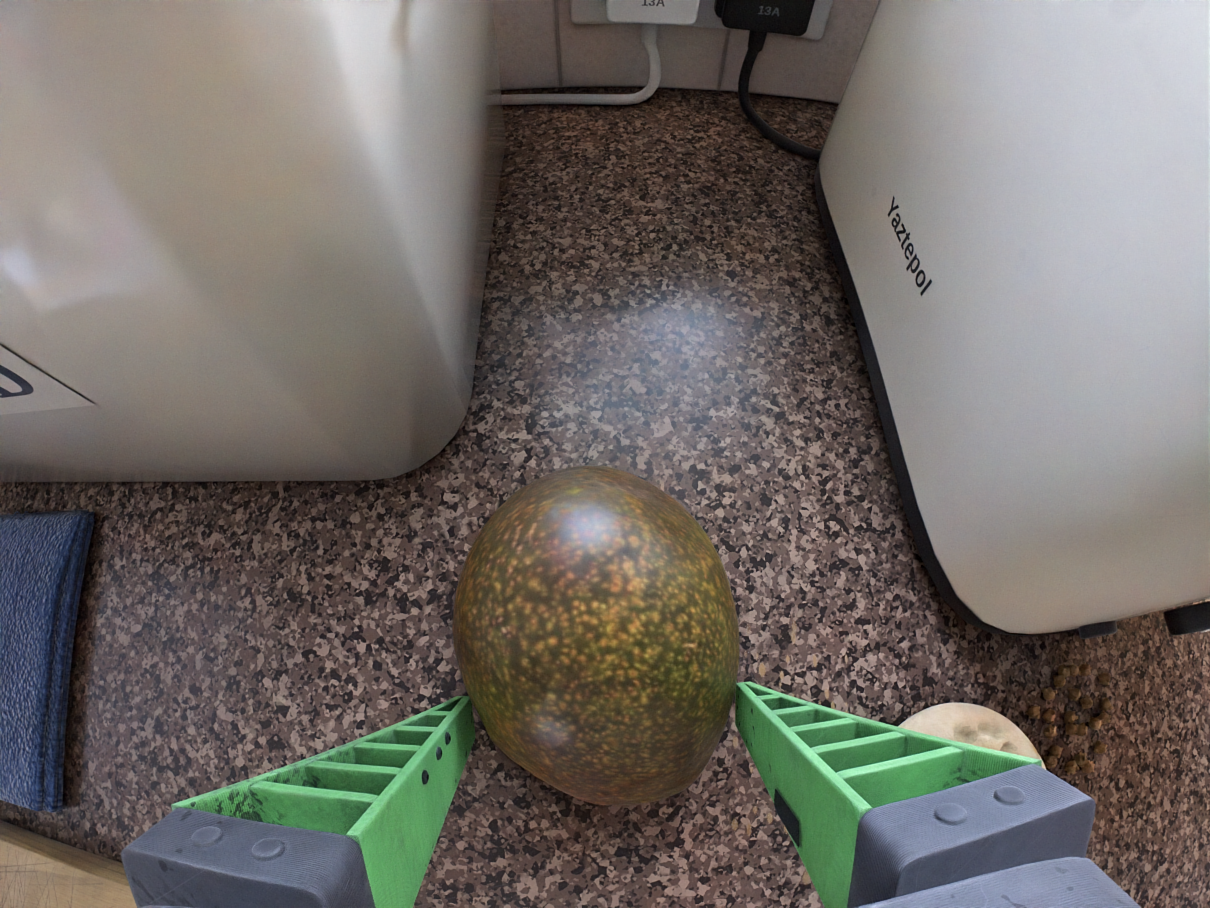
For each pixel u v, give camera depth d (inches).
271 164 2.74
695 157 10.29
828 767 3.01
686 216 9.56
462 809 5.87
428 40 4.39
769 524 7.32
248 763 5.92
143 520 7.20
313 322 4.04
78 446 5.70
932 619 6.77
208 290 3.23
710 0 8.90
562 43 10.21
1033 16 3.45
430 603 6.87
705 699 4.24
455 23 5.28
